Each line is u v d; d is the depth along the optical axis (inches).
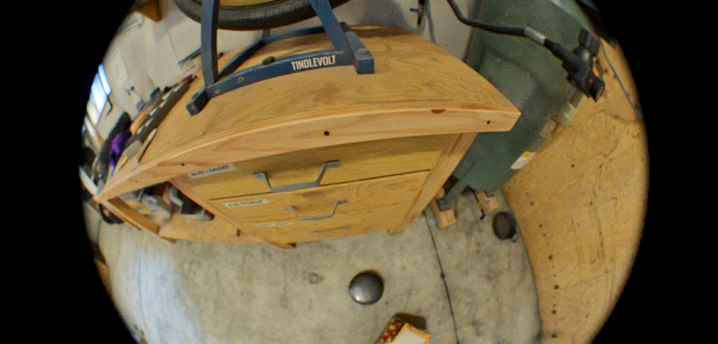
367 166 11.79
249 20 8.16
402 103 7.00
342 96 7.26
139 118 7.40
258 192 12.01
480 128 8.46
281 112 6.66
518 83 12.91
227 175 9.56
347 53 8.80
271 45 15.65
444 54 12.66
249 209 14.16
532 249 29.05
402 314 26.72
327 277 31.33
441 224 35.79
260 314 24.52
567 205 19.32
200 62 15.51
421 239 36.27
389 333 21.93
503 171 22.72
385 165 12.08
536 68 9.93
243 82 8.47
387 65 9.64
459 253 33.79
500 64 13.68
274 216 16.28
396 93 7.49
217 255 30.83
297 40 15.55
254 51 14.48
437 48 13.86
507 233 35.21
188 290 22.41
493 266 30.83
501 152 20.36
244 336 20.01
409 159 12.00
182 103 9.18
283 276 30.62
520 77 12.27
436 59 11.32
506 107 7.82
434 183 18.03
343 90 7.58
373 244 35.79
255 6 7.53
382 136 7.87
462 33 23.14
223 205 12.75
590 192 12.75
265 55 12.85
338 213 18.40
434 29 22.87
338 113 6.50
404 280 31.08
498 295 26.17
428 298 28.42
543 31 6.37
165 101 8.63
